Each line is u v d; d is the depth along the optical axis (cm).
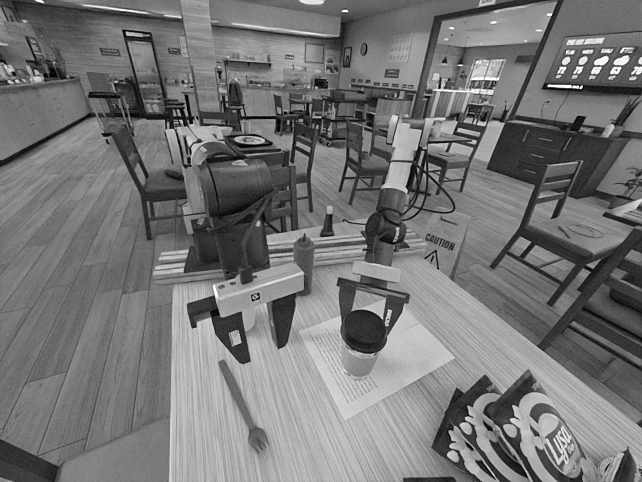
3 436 102.4
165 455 64.0
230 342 31.8
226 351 57.1
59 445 100.9
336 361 56.4
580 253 160.1
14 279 174.9
